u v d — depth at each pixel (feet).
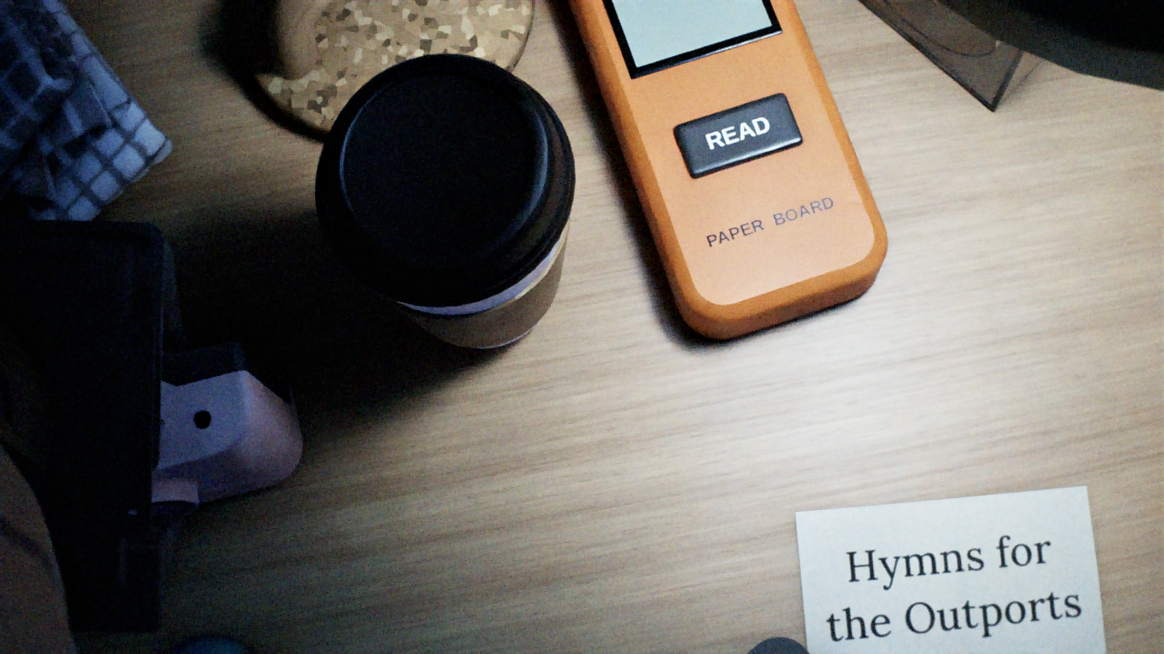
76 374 1.089
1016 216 1.534
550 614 1.458
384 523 1.491
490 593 1.467
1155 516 1.446
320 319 1.549
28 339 1.085
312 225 1.576
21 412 0.954
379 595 1.472
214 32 1.643
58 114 1.429
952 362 1.499
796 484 1.477
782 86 1.501
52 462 1.080
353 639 1.462
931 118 1.567
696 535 1.470
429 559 1.479
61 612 0.497
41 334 1.087
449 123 1.221
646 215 1.530
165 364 1.337
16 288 1.086
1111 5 0.705
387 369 1.531
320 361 1.538
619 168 1.572
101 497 1.102
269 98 1.589
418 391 1.523
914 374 1.498
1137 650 1.413
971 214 1.537
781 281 1.449
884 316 1.515
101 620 1.150
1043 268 1.518
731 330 1.481
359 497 1.499
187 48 1.640
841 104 1.577
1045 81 1.571
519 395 1.516
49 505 1.077
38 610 0.477
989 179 1.546
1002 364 1.495
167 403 1.328
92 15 1.659
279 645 1.465
